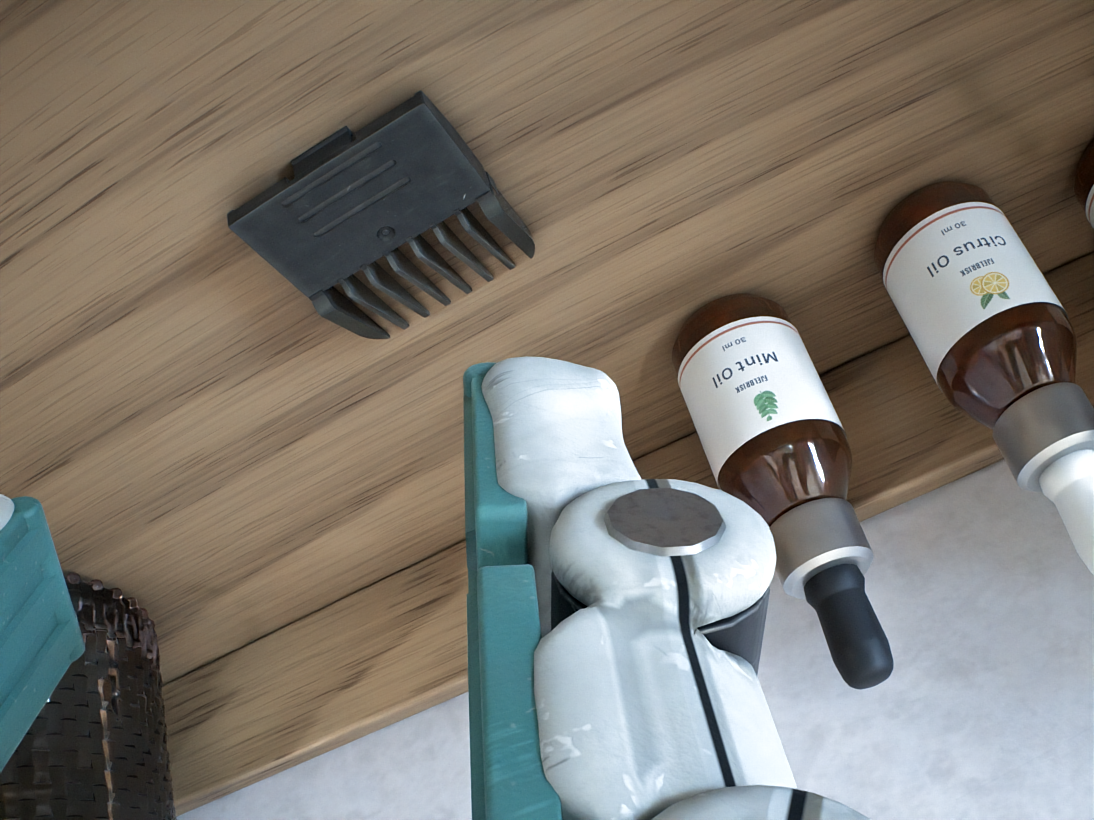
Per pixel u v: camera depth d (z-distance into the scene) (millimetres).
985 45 208
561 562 66
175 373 230
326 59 173
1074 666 260
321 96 180
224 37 164
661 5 182
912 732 270
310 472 276
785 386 243
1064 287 281
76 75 162
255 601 325
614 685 56
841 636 228
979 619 273
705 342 254
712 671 61
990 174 244
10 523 92
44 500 254
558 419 80
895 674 276
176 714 348
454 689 315
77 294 202
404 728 327
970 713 266
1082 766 251
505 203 209
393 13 169
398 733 327
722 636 65
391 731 328
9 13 149
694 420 260
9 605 91
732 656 65
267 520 290
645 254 239
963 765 262
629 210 225
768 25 191
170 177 185
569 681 55
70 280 198
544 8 176
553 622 71
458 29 176
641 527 66
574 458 76
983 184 247
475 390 86
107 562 285
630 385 282
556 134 202
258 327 225
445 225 211
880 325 288
